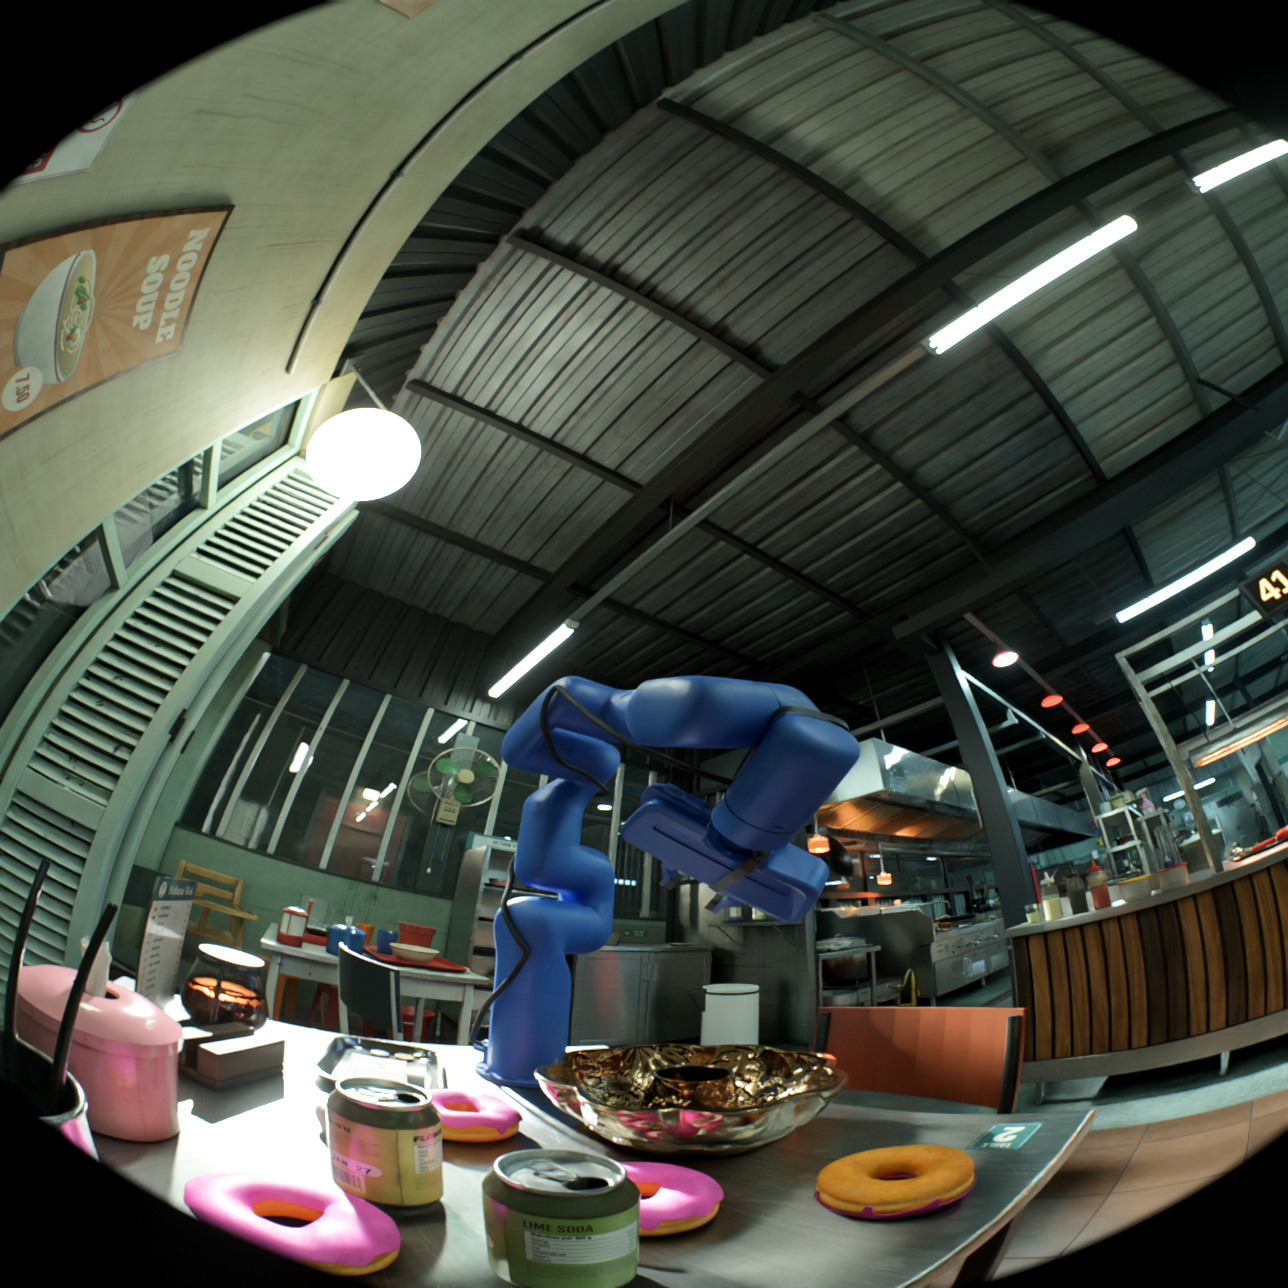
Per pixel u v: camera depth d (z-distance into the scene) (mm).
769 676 4082
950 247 1282
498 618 3727
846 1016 565
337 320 954
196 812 3154
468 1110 212
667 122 895
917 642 2711
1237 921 578
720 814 392
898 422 2222
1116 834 3797
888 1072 424
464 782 2648
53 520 435
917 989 2613
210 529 1098
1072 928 1000
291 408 1297
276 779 3914
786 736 357
